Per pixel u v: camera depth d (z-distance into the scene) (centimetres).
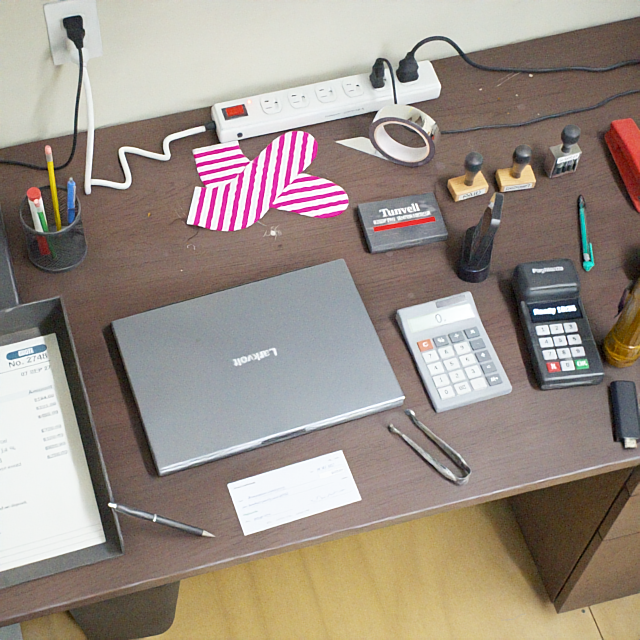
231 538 161.6
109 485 158.2
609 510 195.2
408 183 190.5
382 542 238.4
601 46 204.5
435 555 237.2
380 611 231.8
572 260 183.5
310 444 168.3
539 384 172.0
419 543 238.4
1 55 179.7
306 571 235.5
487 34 203.4
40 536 161.0
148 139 194.6
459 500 164.4
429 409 171.0
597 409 171.2
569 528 212.2
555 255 183.9
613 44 204.7
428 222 184.6
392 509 163.7
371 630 230.0
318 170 191.7
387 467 166.7
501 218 187.2
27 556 159.8
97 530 161.3
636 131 190.1
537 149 193.8
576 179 190.9
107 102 193.2
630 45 204.6
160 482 165.5
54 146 193.8
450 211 187.8
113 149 193.5
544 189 189.9
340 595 233.2
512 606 232.4
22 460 166.3
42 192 189.3
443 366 173.1
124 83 190.8
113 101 193.4
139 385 169.9
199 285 181.0
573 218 187.2
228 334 174.0
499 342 176.4
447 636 229.5
